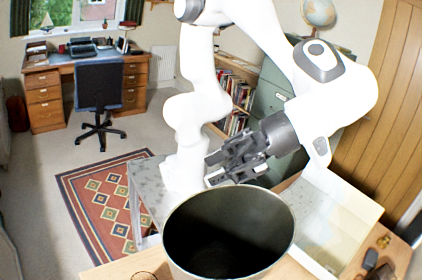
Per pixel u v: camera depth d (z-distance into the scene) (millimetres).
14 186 1505
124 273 541
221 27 755
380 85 1472
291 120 389
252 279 341
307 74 399
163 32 3373
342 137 1801
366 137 1637
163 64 3556
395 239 744
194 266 507
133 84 2717
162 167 1024
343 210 854
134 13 2848
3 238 851
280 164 1772
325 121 367
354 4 1592
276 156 406
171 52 3542
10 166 1669
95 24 2814
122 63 1866
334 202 890
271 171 1853
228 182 1029
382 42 1377
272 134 386
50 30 2434
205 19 643
